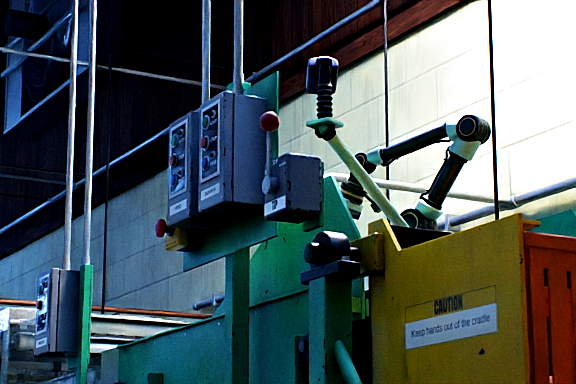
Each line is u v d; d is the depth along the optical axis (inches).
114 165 311.81
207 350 122.32
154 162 290.86
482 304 86.54
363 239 98.52
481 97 191.25
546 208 176.14
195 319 265.88
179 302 273.43
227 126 107.46
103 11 323.19
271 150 97.33
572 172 172.51
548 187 173.16
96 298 314.12
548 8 180.57
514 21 186.66
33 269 356.22
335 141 111.61
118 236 306.60
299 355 105.24
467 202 191.30
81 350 145.84
